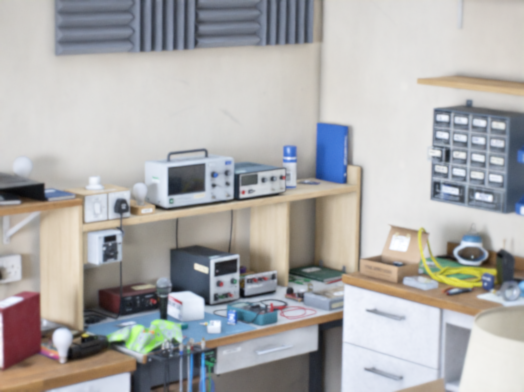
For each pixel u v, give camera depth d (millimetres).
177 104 5391
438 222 5472
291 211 5855
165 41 5282
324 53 5828
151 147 5338
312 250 5965
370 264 5044
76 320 4911
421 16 5428
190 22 5333
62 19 4950
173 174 5107
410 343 4883
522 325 2411
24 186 4778
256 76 5630
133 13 5165
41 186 4703
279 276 5573
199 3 5346
